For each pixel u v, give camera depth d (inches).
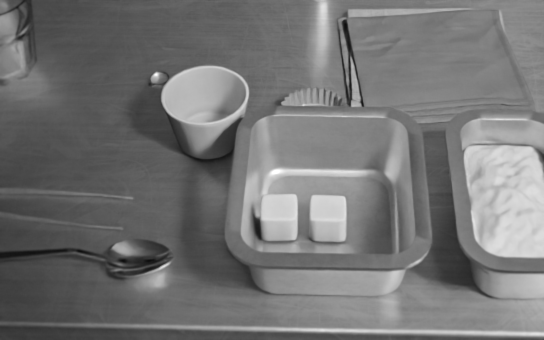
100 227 31.59
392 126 32.44
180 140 33.77
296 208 30.92
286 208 30.90
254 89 37.22
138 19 40.63
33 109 36.19
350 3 41.70
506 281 28.72
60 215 32.13
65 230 31.63
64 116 35.90
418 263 30.73
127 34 39.82
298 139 32.95
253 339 29.03
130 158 34.24
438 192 33.13
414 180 30.10
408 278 30.27
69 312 29.13
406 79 36.99
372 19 39.87
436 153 34.61
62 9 41.12
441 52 38.30
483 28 39.85
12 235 31.44
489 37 39.45
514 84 37.24
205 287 29.91
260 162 32.90
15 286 29.86
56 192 32.71
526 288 29.01
